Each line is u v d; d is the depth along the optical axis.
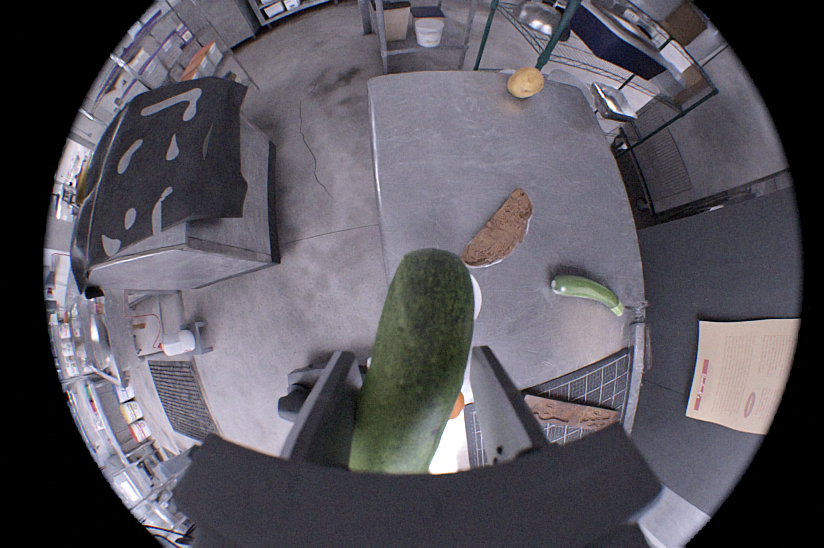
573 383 0.380
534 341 0.385
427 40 1.053
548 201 0.402
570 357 0.386
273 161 1.135
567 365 0.384
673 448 0.229
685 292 0.313
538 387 0.377
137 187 0.313
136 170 0.300
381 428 0.070
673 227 0.336
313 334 1.244
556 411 0.364
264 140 1.020
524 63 1.430
